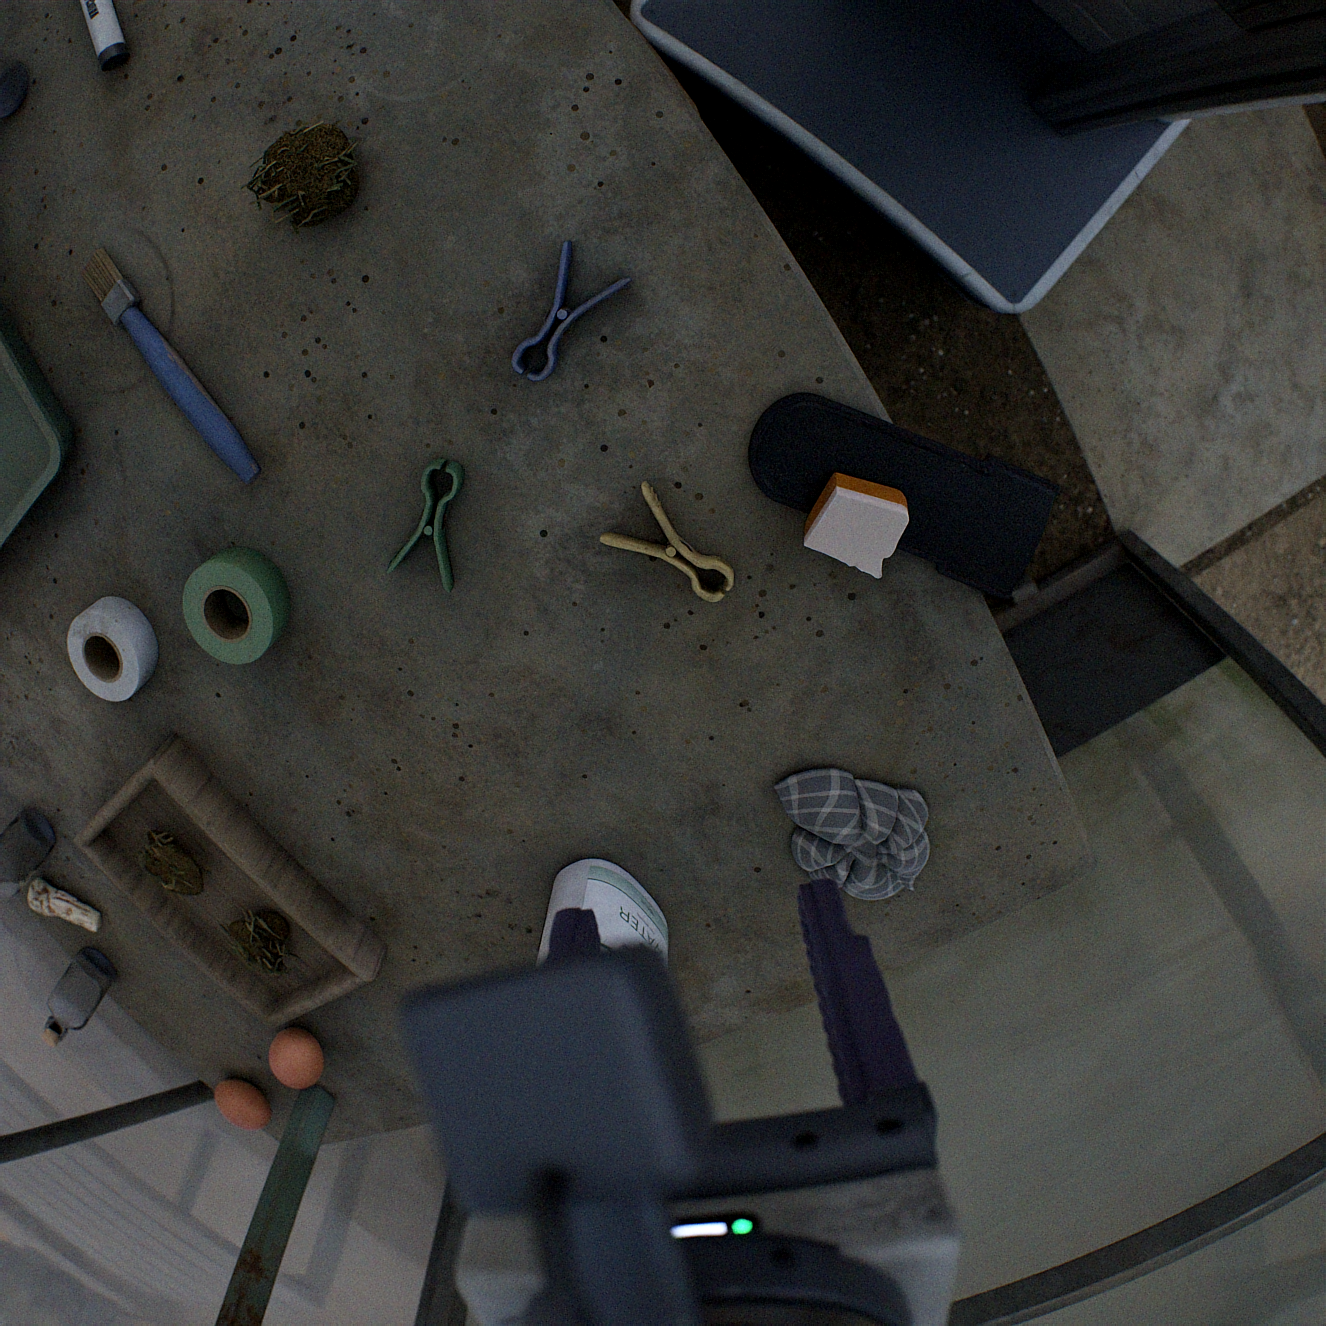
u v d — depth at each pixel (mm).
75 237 363
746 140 1008
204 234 366
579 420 405
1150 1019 613
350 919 539
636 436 407
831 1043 186
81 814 530
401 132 347
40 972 643
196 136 343
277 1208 519
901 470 398
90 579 450
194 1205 641
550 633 452
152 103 333
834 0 739
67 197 352
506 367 395
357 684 470
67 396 402
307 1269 705
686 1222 119
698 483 416
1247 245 996
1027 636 1195
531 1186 64
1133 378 1104
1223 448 1133
